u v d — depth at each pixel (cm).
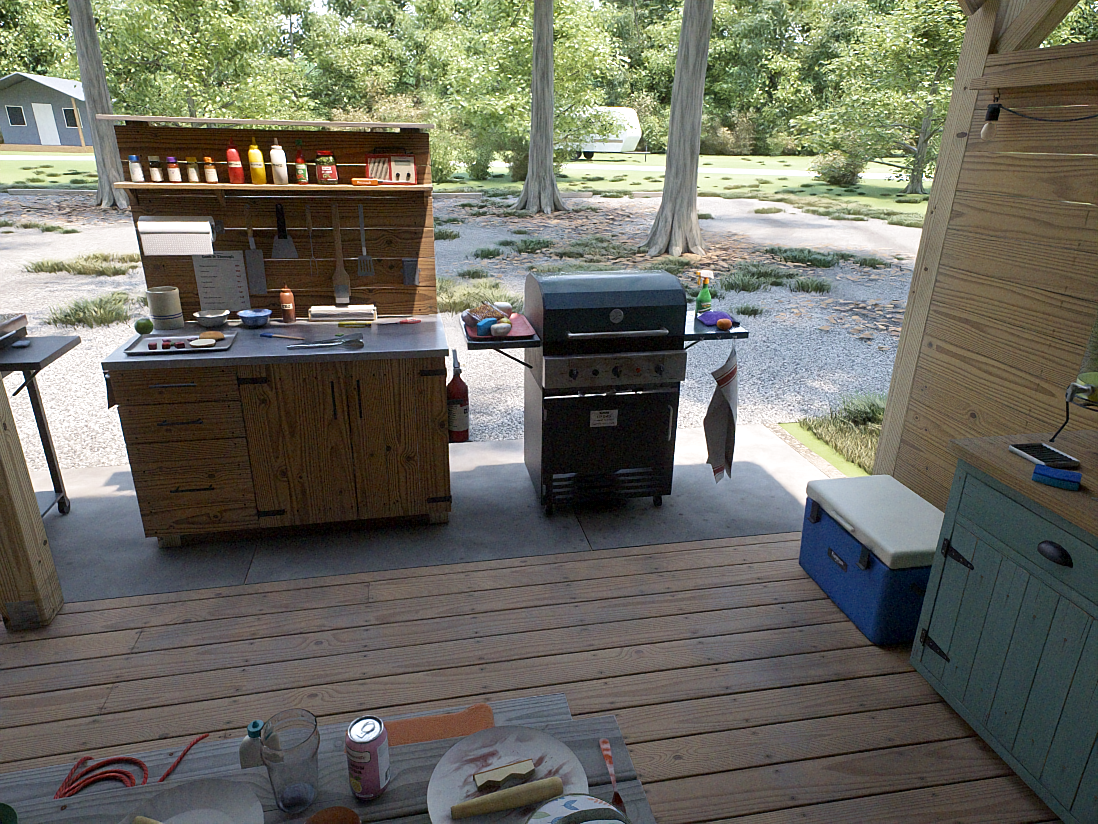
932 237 293.6
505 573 308.3
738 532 342.6
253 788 120.2
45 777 159.7
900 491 295.4
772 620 281.7
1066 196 235.8
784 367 585.5
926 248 297.2
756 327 704.2
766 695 244.5
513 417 476.5
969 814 204.8
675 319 325.3
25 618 271.6
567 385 321.6
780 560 321.5
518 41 2610.0
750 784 211.7
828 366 588.1
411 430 317.5
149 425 295.2
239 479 310.7
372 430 314.0
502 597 292.6
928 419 301.4
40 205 1529.8
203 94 2311.4
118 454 415.3
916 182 2218.7
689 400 510.4
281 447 309.0
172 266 330.7
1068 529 187.5
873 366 589.5
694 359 602.8
